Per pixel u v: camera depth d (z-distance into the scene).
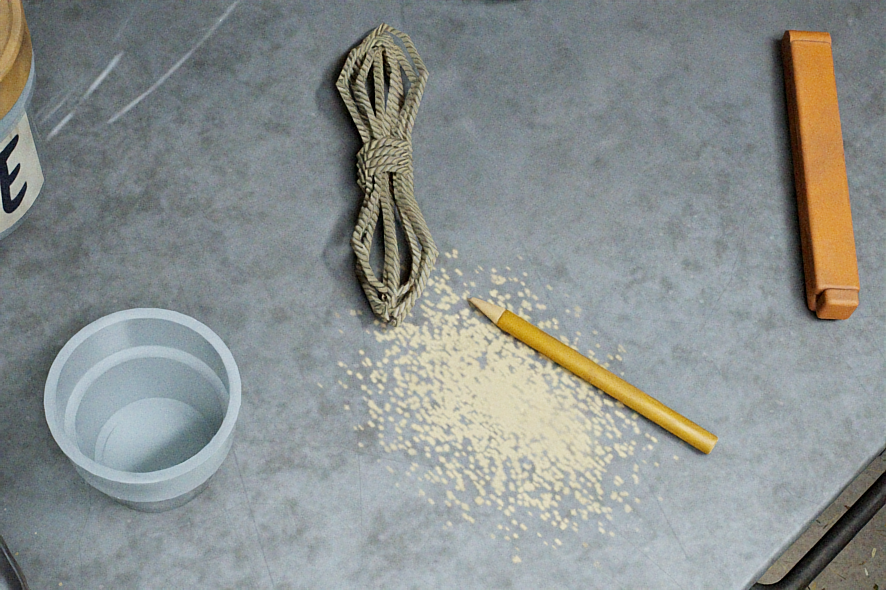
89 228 0.530
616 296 0.539
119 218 0.533
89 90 0.555
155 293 0.522
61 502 0.486
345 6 0.583
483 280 0.537
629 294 0.540
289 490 0.495
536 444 0.511
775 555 0.503
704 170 0.567
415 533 0.493
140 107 0.554
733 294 0.545
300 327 0.522
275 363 0.515
